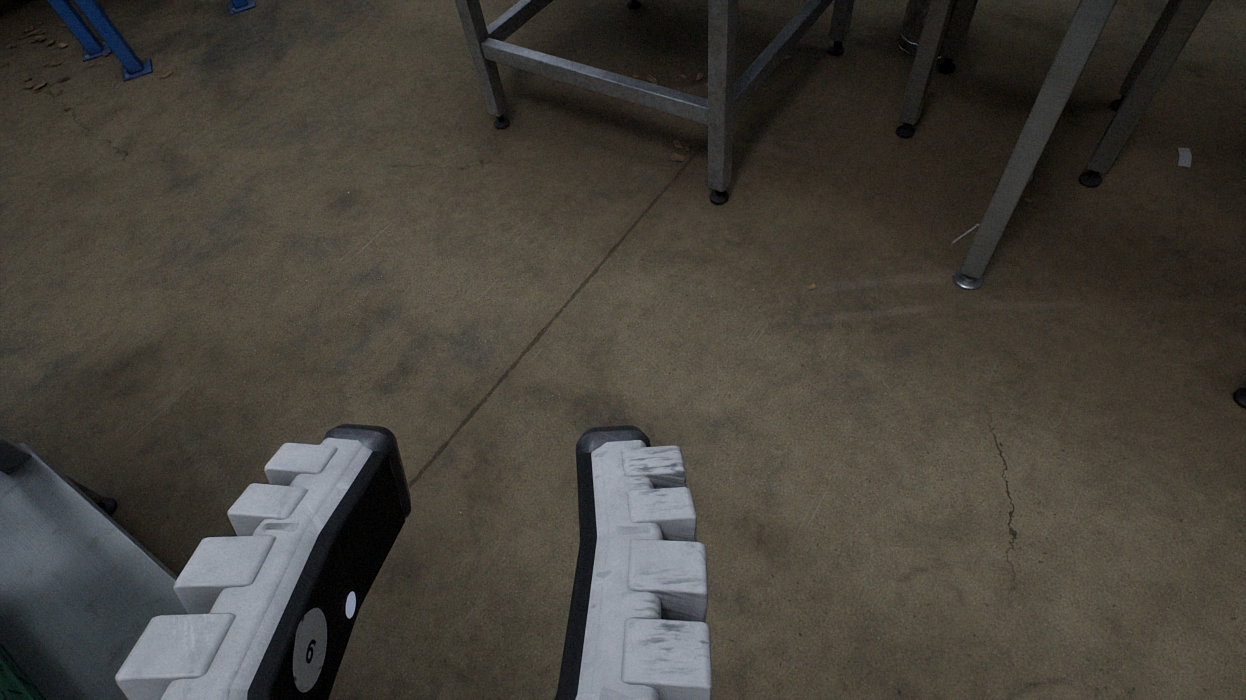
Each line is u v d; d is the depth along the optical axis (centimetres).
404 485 13.4
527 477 120.3
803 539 108.6
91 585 95.5
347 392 135.6
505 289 147.3
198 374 142.5
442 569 112.1
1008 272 135.4
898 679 95.8
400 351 140.3
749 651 99.9
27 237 175.5
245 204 174.2
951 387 121.7
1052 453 112.6
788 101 174.9
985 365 123.6
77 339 152.2
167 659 8.9
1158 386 117.6
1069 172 149.4
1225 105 156.5
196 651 9.0
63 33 241.0
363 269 155.7
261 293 154.6
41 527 101.8
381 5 229.0
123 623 91.8
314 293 152.8
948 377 123.0
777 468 116.2
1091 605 98.7
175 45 227.5
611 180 164.5
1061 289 131.5
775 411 122.7
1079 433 114.1
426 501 119.7
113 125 202.6
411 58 207.2
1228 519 103.7
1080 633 96.8
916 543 106.4
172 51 225.3
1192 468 108.7
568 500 116.9
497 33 165.8
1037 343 125.2
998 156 154.7
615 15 209.1
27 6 256.7
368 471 12.1
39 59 231.5
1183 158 147.8
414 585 111.1
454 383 134.0
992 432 115.9
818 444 118.0
